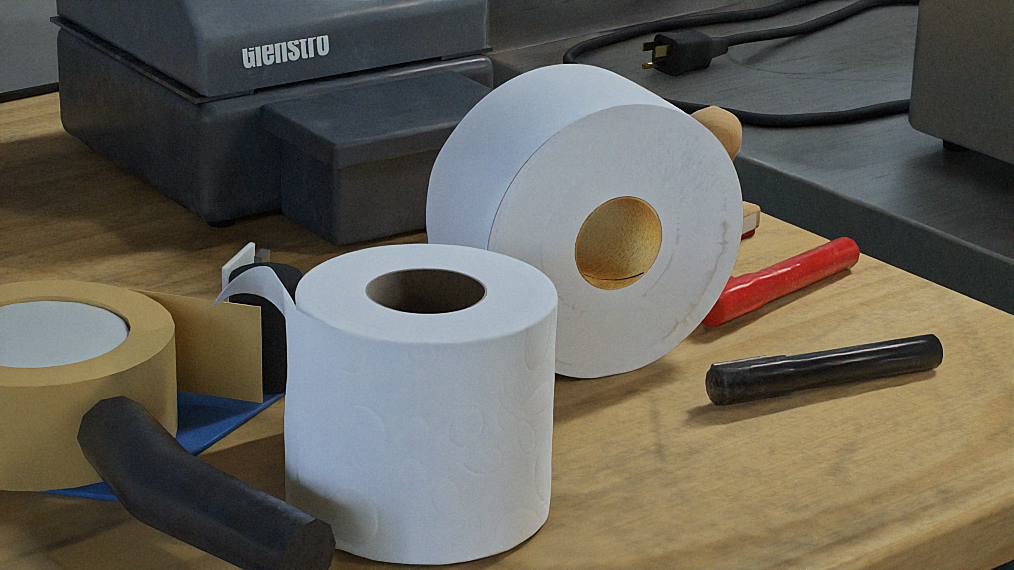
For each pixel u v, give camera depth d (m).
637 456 1.038
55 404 0.974
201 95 1.250
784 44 1.780
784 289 1.197
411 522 0.933
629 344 1.115
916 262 1.438
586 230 1.152
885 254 1.458
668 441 1.053
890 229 1.450
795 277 1.202
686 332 1.128
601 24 1.796
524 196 1.060
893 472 1.030
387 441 0.921
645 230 1.112
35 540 0.955
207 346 1.066
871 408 1.090
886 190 1.484
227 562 0.942
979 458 1.044
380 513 0.934
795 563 0.952
